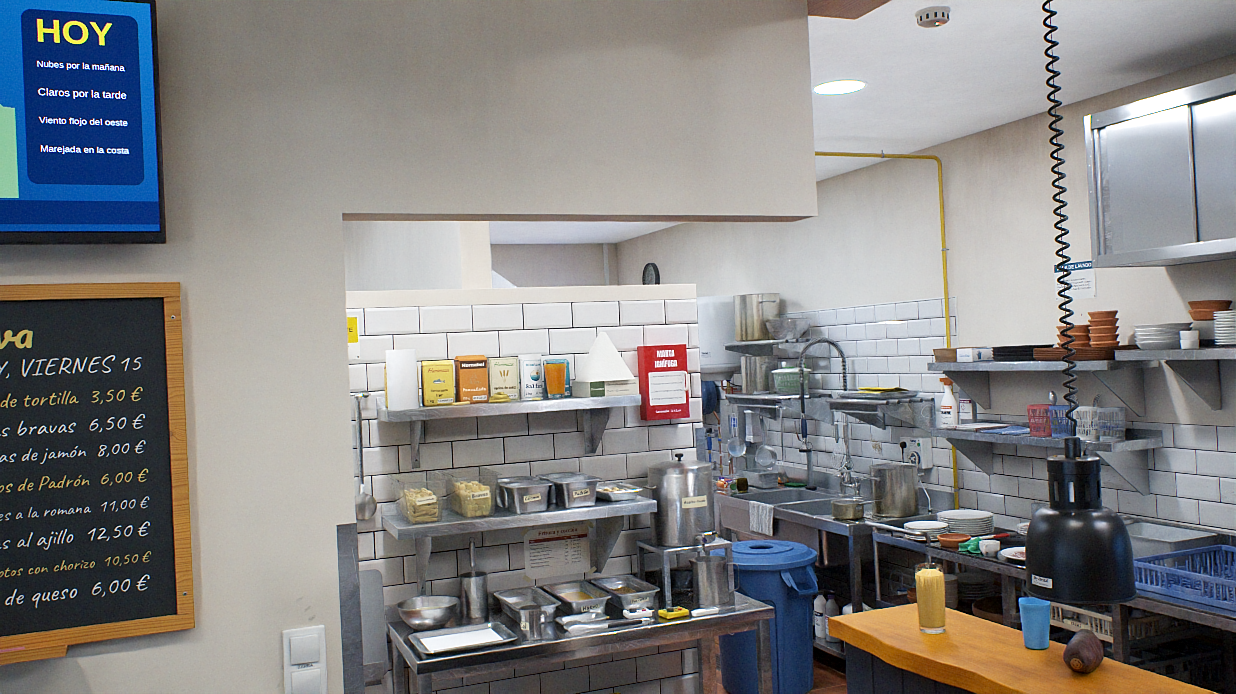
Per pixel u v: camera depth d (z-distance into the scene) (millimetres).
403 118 2240
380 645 3778
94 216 1946
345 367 2181
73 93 1938
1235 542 4073
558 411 4103
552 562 4074
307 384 2151
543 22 2365
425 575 3891
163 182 1995
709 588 3851
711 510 4061
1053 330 4971
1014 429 5038
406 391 3640
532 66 2352
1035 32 3648
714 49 2527
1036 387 5086
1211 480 4215
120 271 2027
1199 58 4112
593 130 2403
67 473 1969
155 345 2032
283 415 2132
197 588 2063
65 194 1929
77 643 1960
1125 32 3701
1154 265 4325
